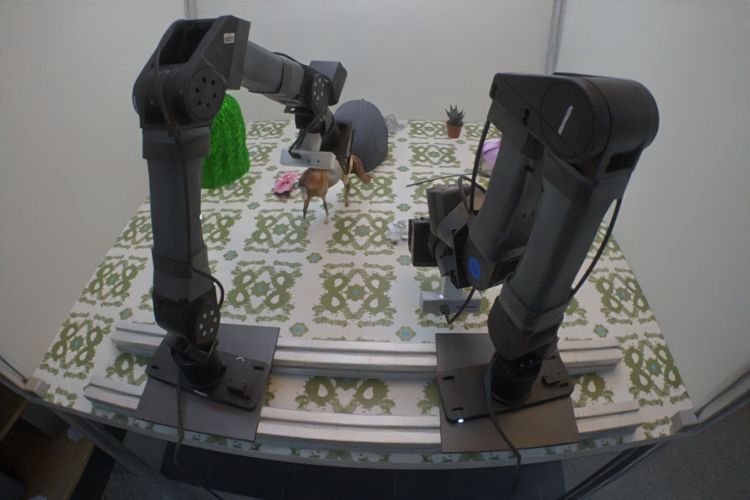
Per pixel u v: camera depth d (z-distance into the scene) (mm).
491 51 1103
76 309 660
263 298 696
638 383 533
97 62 672
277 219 871
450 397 488
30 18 490
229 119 906
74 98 623
